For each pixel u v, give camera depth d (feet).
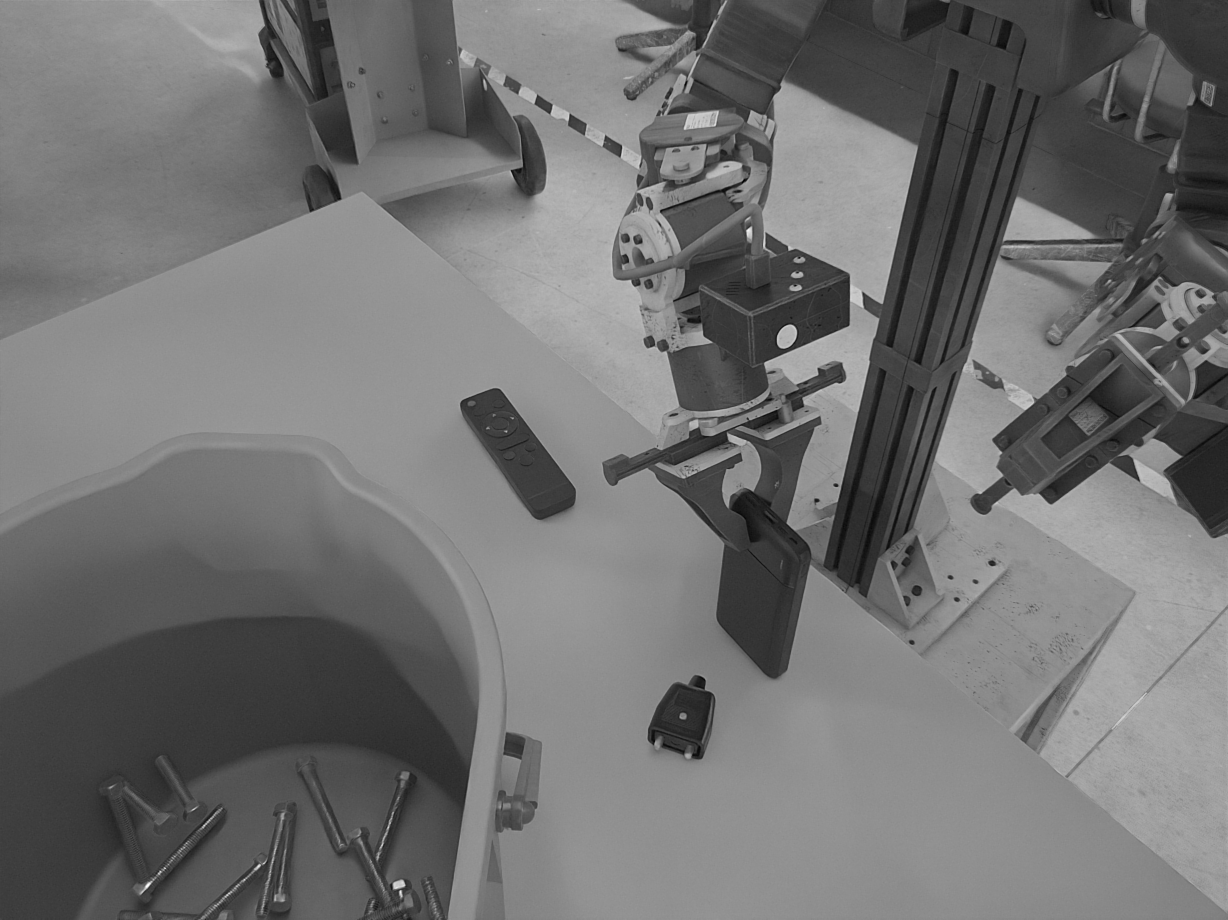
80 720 1.954
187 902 2.094
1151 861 2.145
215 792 2.256
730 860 2.159
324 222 3.757
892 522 3.458
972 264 2.741
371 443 2.994
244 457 1.795
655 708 2.403
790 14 2.443
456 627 1.673
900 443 3.196
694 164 1.947
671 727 2.285
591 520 2.790
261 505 1.849
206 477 1.820
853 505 3.569
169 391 3.153
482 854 1.293
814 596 2.614
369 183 7.776
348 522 1.778
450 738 2.034
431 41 7.741
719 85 2.570
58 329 3.361
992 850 2.166
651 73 9.387
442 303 3.430
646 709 2.402
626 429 3.023
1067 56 2.126
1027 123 2.502
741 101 2.580
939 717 2.379
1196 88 2.135
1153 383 1.617
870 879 2.128
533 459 2.866
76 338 3.329
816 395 4.497
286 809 2.136
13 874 1.867
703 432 2.070
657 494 2.851
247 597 1.979
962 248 2.662
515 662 2.491
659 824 2.213
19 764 1.855
